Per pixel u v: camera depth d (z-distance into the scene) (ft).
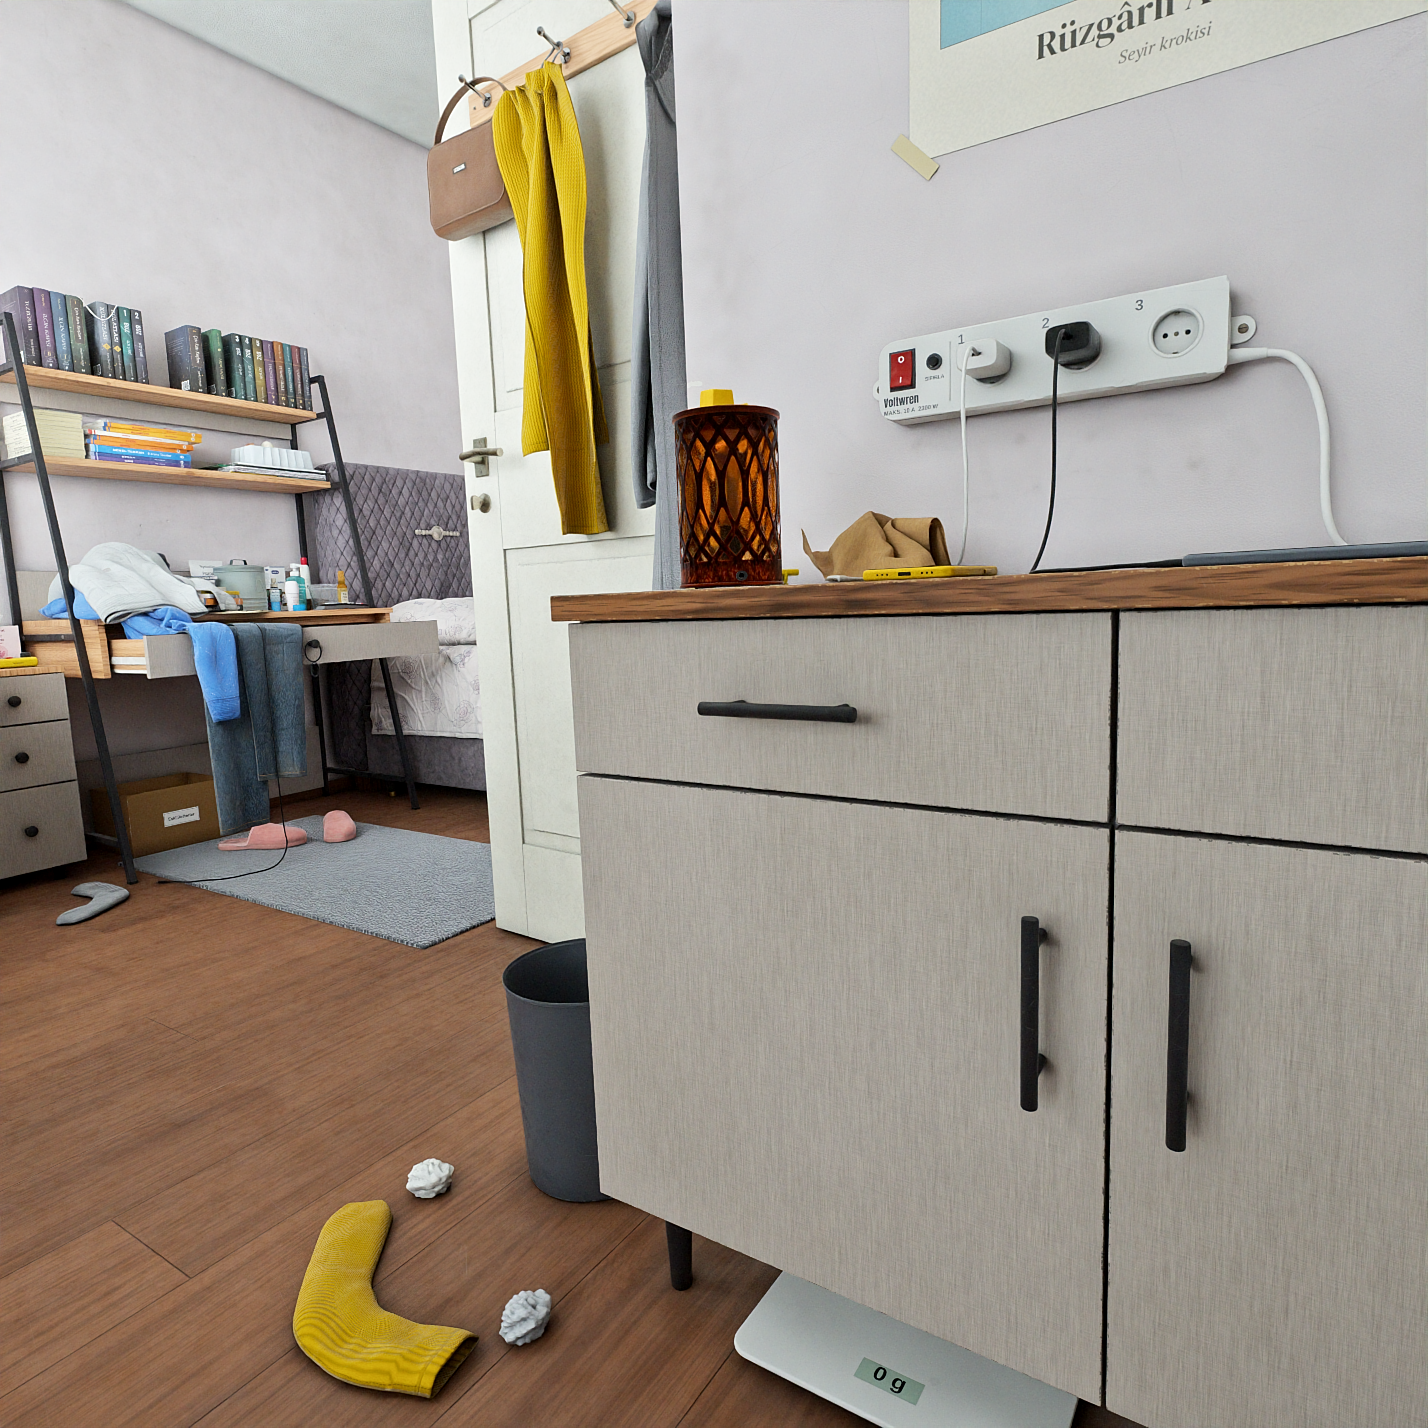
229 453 10.920
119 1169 4.033
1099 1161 2.131
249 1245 3.515
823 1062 2.520
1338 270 2.604
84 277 9.577
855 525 2.901
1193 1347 2.065
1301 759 1.811
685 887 2.713
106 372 9.223
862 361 3.418
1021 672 2.092
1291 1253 1.930
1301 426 2.697
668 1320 3.070
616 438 5.509
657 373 4.577
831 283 3.448
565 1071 3.577
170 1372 2.937
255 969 6.248
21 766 8.183
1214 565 1.984
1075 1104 2.146
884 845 2.336
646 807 2.758
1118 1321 2.152
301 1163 4.026
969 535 3.277
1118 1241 2.129
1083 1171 2.155
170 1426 2.741
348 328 12.199
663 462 4.613
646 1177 2.948
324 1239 3.426
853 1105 2.483
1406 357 2.545
